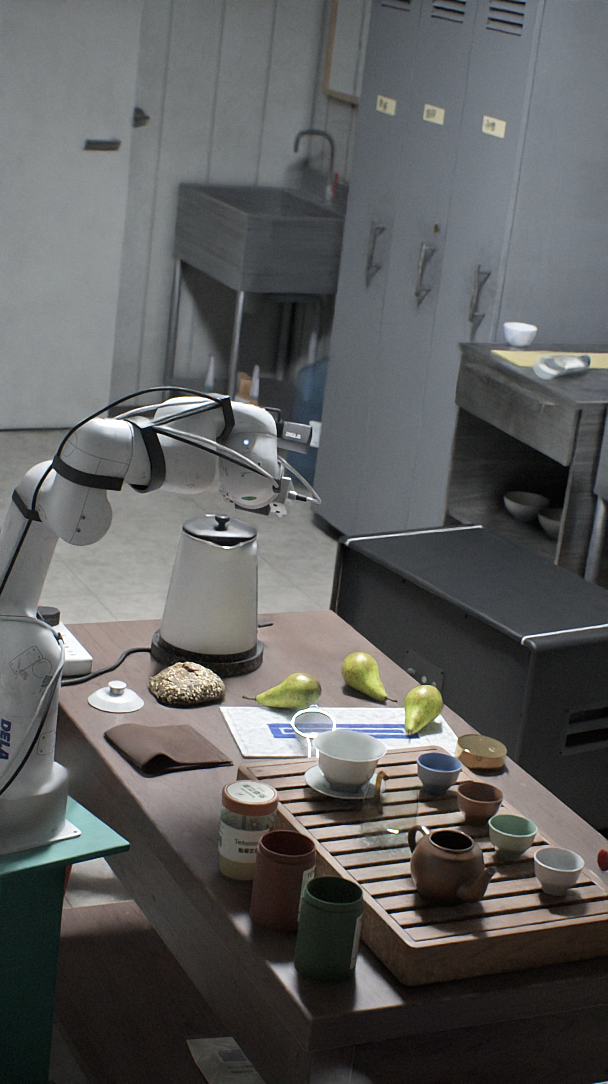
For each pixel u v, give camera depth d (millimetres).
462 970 2325
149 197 6914
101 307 6821
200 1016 3158
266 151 7040
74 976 3229
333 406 5982
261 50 6907
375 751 2650
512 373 4842
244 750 2871
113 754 2817
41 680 2553
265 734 2933
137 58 6583
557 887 2428
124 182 6707
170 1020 3137
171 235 6995
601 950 2413
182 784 2750
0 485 6220
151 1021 3128
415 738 2982
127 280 6983
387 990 2293
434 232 5390
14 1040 2710
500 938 2334
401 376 5590
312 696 3000
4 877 2532
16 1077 2733
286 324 7251
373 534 4571
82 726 2897
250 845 2482
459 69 5243
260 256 6492
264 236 6474
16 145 6496
